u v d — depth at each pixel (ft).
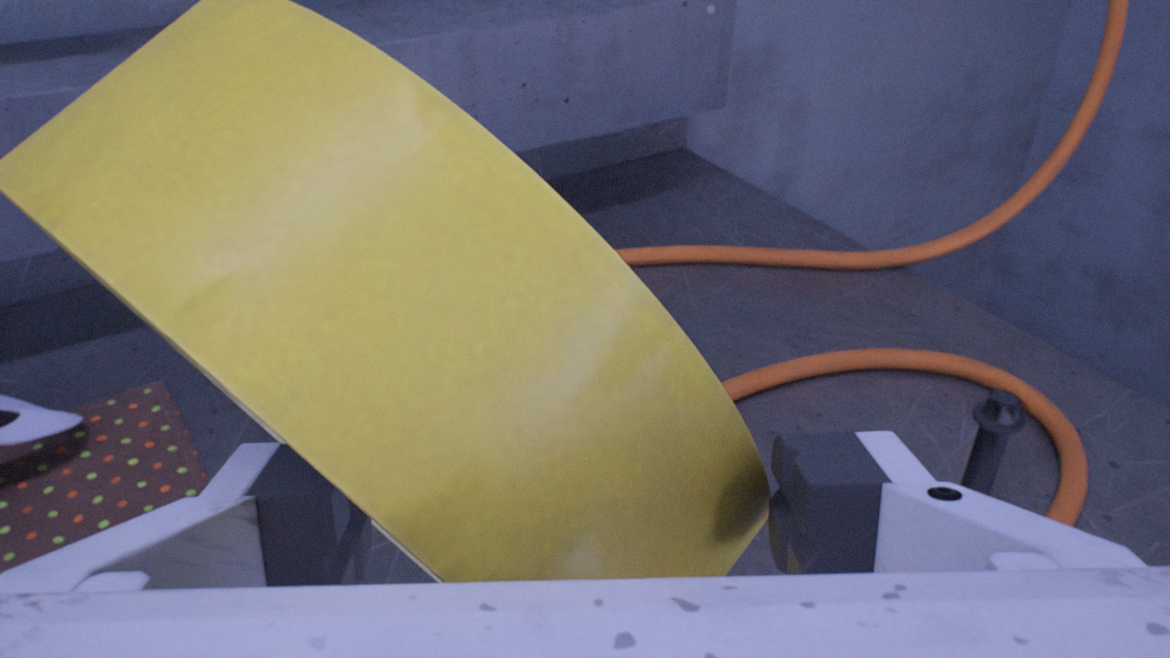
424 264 0.296
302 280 0.288
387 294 0.291
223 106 0.316
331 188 0.298
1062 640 0.197
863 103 3.607
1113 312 4.268
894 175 3.929
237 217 0.294
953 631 0.200
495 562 0.298
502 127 2.329
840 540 0.342
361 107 0.310
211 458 1.766
